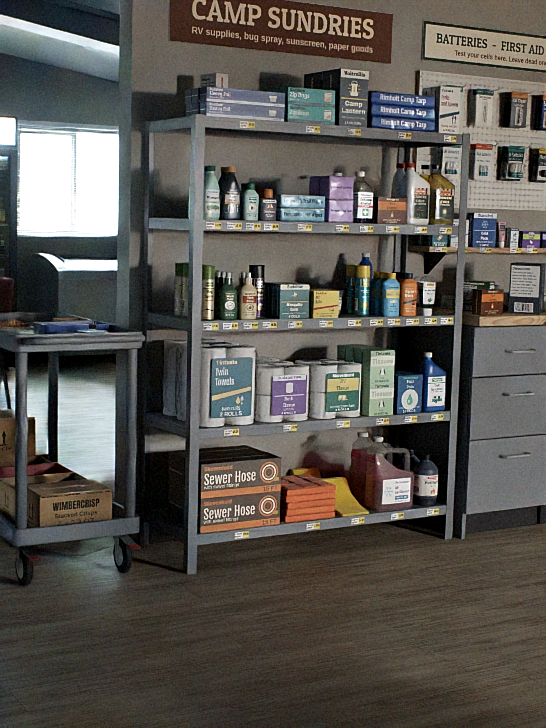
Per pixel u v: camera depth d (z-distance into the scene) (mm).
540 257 5477
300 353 4903
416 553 4626
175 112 4511
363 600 4038
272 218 4299
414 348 5075
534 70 5327
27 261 10338
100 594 4029
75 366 9967
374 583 4230
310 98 4320
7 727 2974
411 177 4580
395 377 4666
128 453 4212
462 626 3804
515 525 5062
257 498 4400
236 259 4709
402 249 5076
